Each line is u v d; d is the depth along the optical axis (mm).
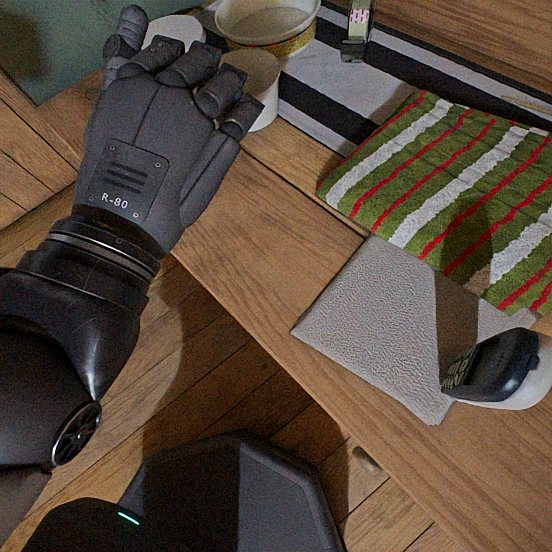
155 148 191
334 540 771
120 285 180
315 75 475
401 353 317
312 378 323
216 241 397
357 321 335
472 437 287
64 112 527
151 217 197
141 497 852
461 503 271
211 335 1250
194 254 394
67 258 174
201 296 1316
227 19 520
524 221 317
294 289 360
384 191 351
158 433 1147
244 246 389
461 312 323
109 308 175
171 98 190
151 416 1171
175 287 1348
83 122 512
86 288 171
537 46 395
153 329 1293
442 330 320
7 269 191
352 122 433
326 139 429
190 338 1260
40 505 1116
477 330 316
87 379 172
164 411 1171
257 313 356
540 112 397
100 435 1173
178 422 1151
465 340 314
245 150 447
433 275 341
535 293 299
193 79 206
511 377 196
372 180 357
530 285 301
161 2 566
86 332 169
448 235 324
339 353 326
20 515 153
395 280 345
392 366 314
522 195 327
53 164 1531
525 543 256
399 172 357
